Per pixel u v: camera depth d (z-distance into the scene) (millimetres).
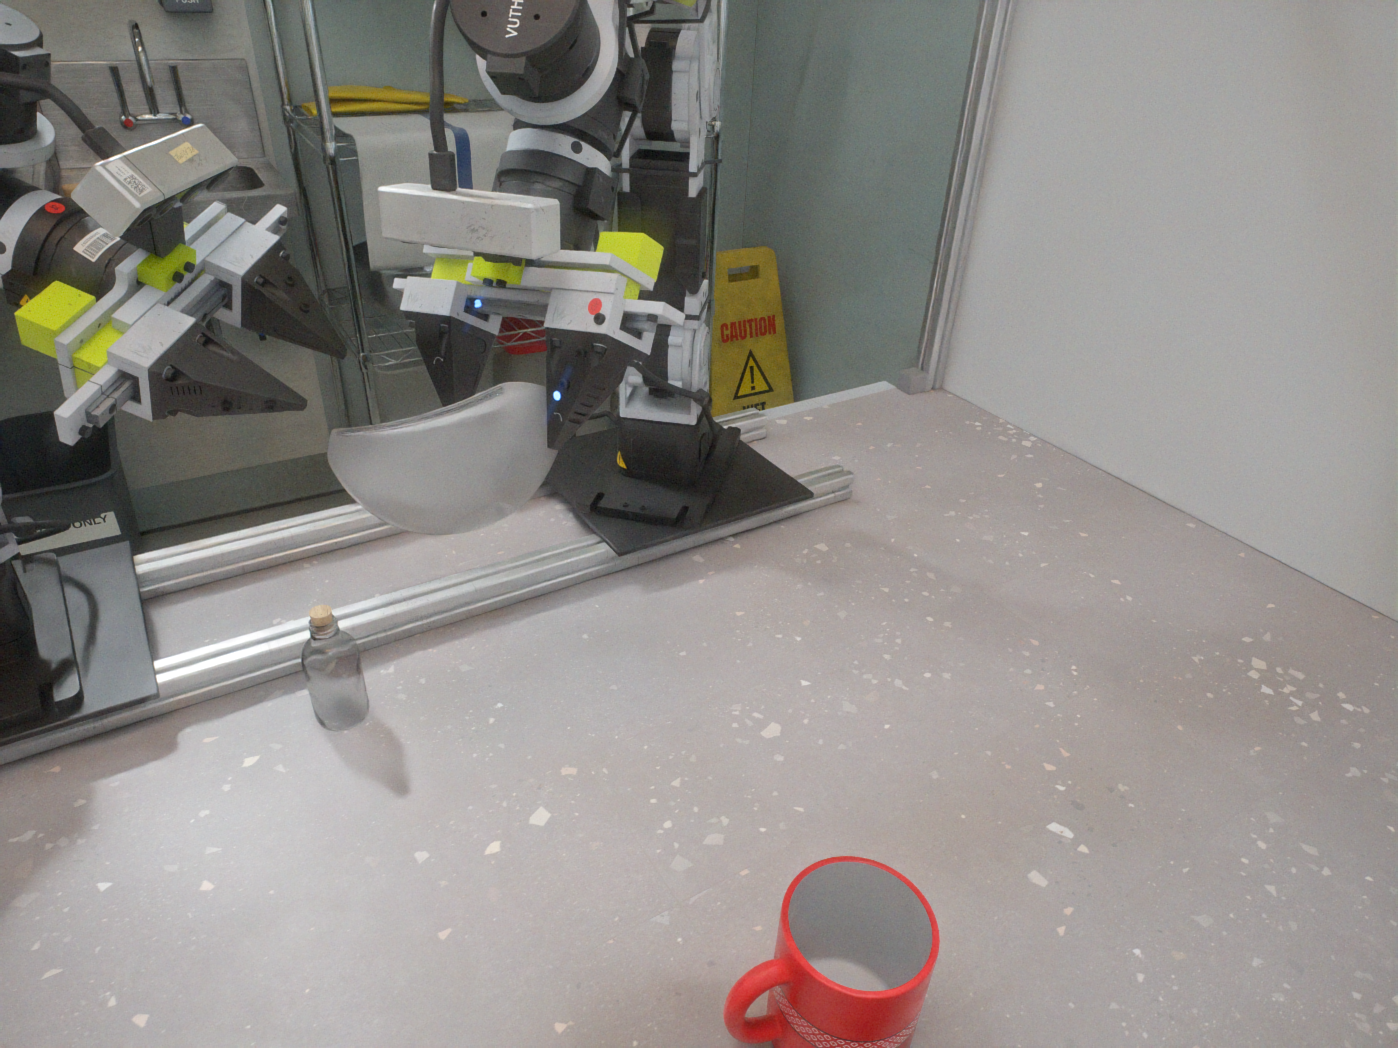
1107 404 1061
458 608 799
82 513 1693
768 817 637
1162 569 917
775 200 2528
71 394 463
